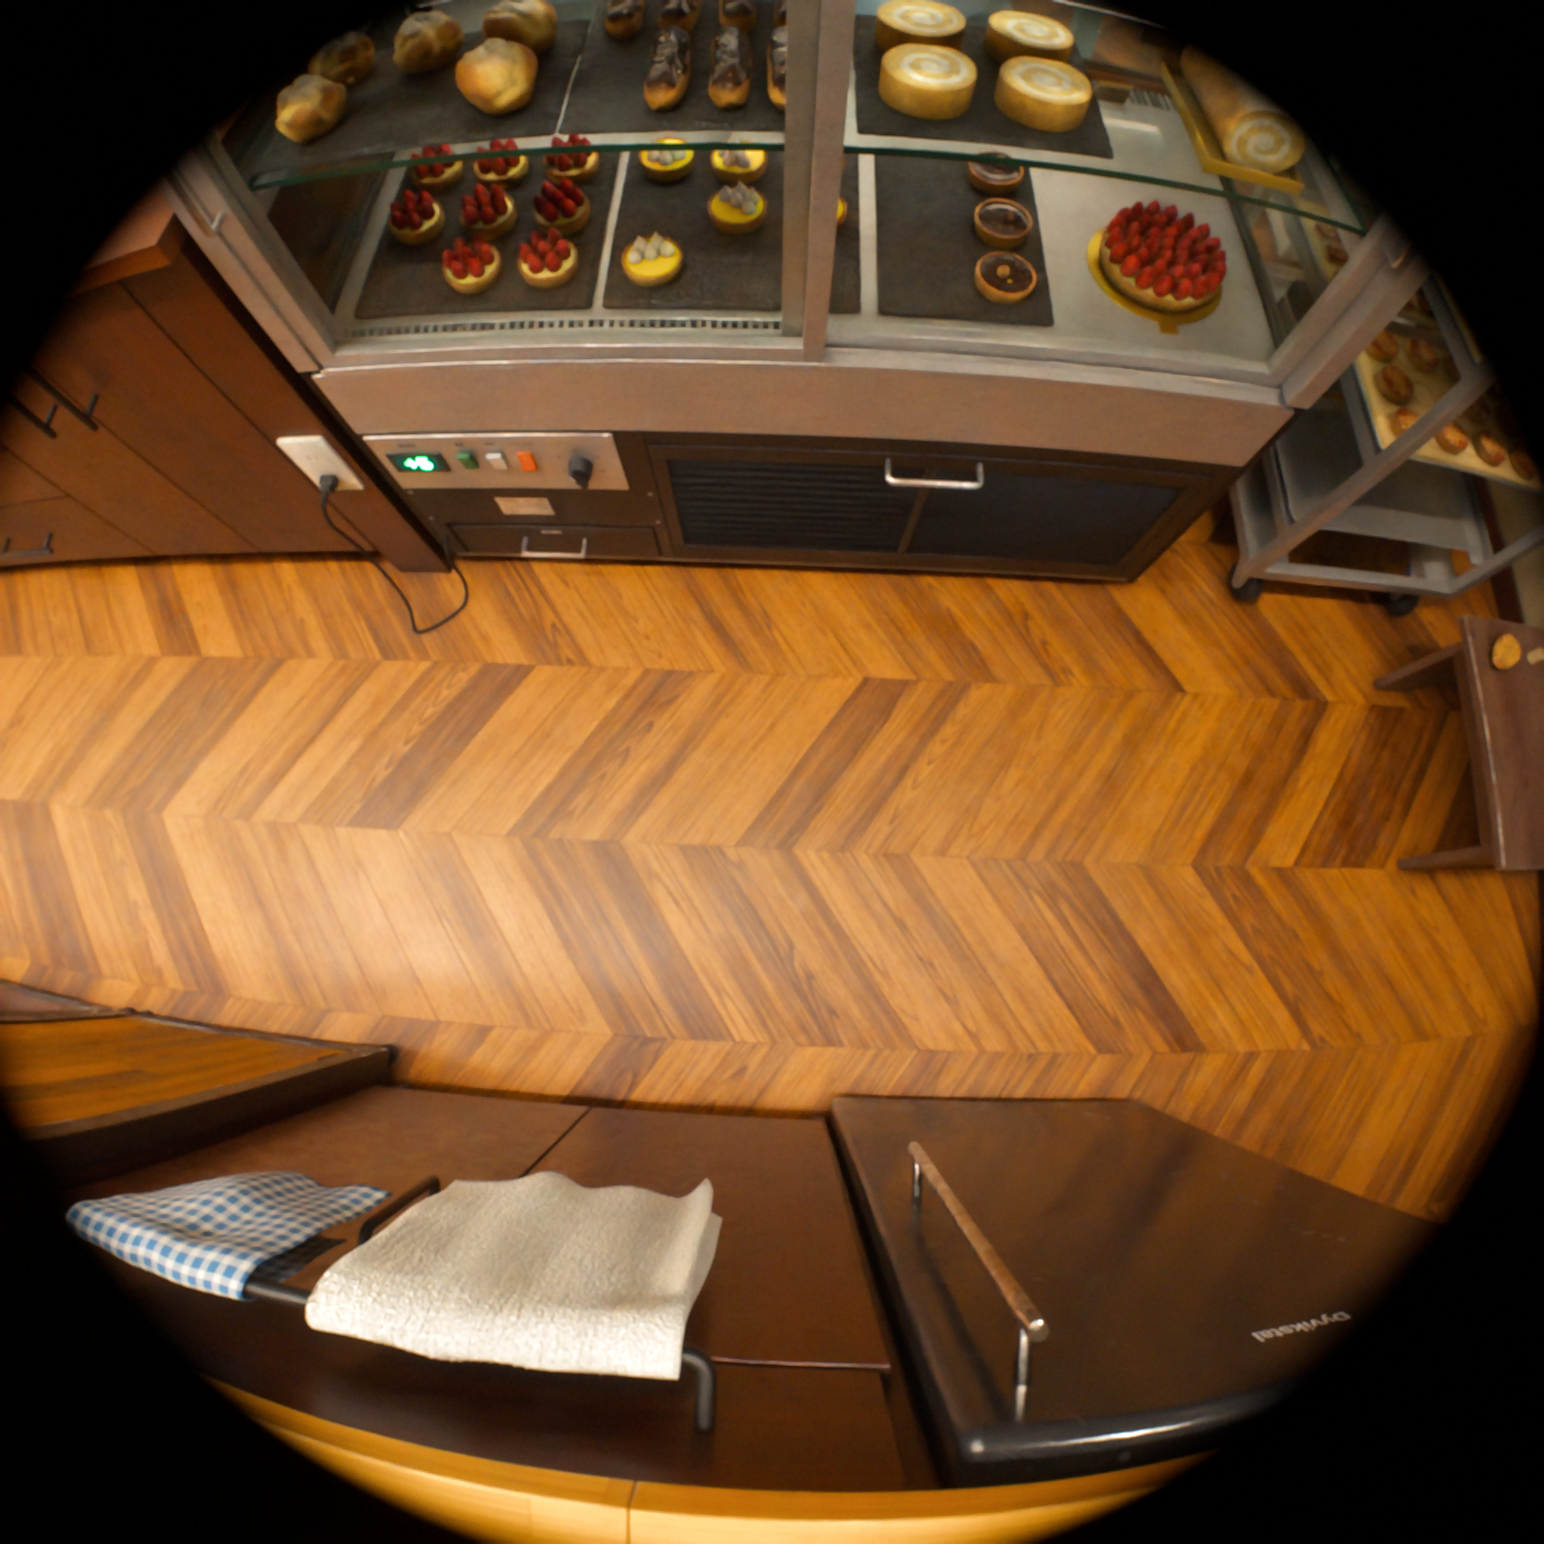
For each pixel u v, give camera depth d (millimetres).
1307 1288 410
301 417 856
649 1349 332
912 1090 1075
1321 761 1182
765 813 1176
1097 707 1210
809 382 799
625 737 1209
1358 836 1151
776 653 1239
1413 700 1206
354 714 1225
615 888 1151
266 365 761
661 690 1227
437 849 1169
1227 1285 435
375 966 1127
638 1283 387
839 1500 264
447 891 1153
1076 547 1111
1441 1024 1072
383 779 1198
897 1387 398
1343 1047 1072
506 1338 330
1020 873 1148
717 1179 721
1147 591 1258
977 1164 730
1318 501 1076
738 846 1164
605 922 1139
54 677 1255
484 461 959
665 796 1185
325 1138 730
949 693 1219
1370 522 1068
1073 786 1179
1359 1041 1073
